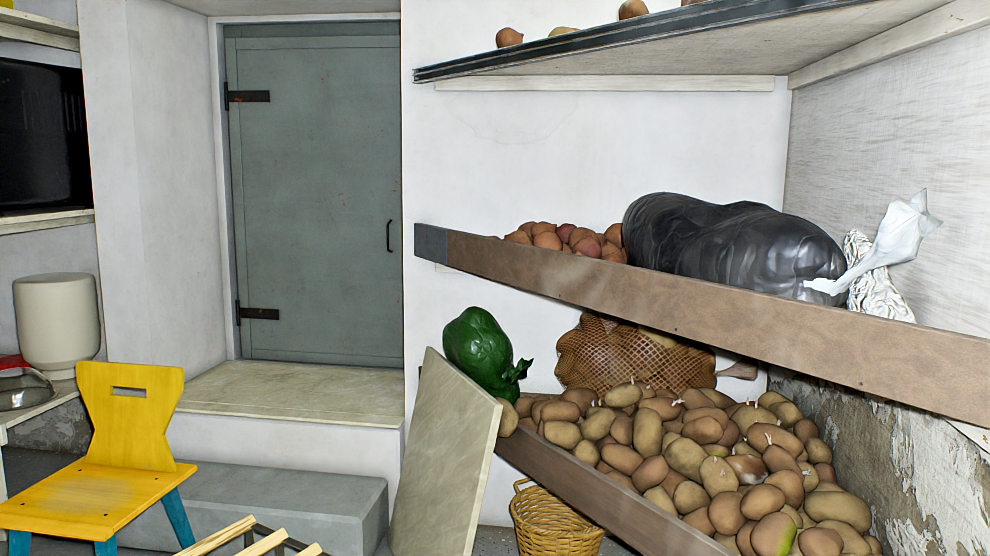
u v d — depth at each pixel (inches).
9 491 86.44
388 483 78.69
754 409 56.04
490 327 66.24
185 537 64.50
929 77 38.85
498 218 74.02
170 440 82.23
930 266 37.96
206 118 93.21
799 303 35.65
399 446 78.04
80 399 96.22
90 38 77.58
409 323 77.73
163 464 62.70
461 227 74.82
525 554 68.58
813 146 59.88
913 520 38.61
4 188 71.56
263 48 92.03
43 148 75.92
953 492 34.49
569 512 74.60
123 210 80.78
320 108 92.44
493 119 72.22
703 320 41.25
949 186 36.19
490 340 65.29
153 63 81.56
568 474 54.20
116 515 54.92
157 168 83.22
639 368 67.72
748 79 66.71
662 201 49.69
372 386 90.31
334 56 90.89
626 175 71.14
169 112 85.07
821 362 34.81
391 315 96.16
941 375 29.89
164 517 72.58
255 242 97.38
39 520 53.98
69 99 78.91
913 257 35.39
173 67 85.45
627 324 70.35
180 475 62.01
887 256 36.02
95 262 91.94
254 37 93.55
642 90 68.49
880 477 43.31
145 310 82.71
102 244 82.02
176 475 62.00
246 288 98.70
